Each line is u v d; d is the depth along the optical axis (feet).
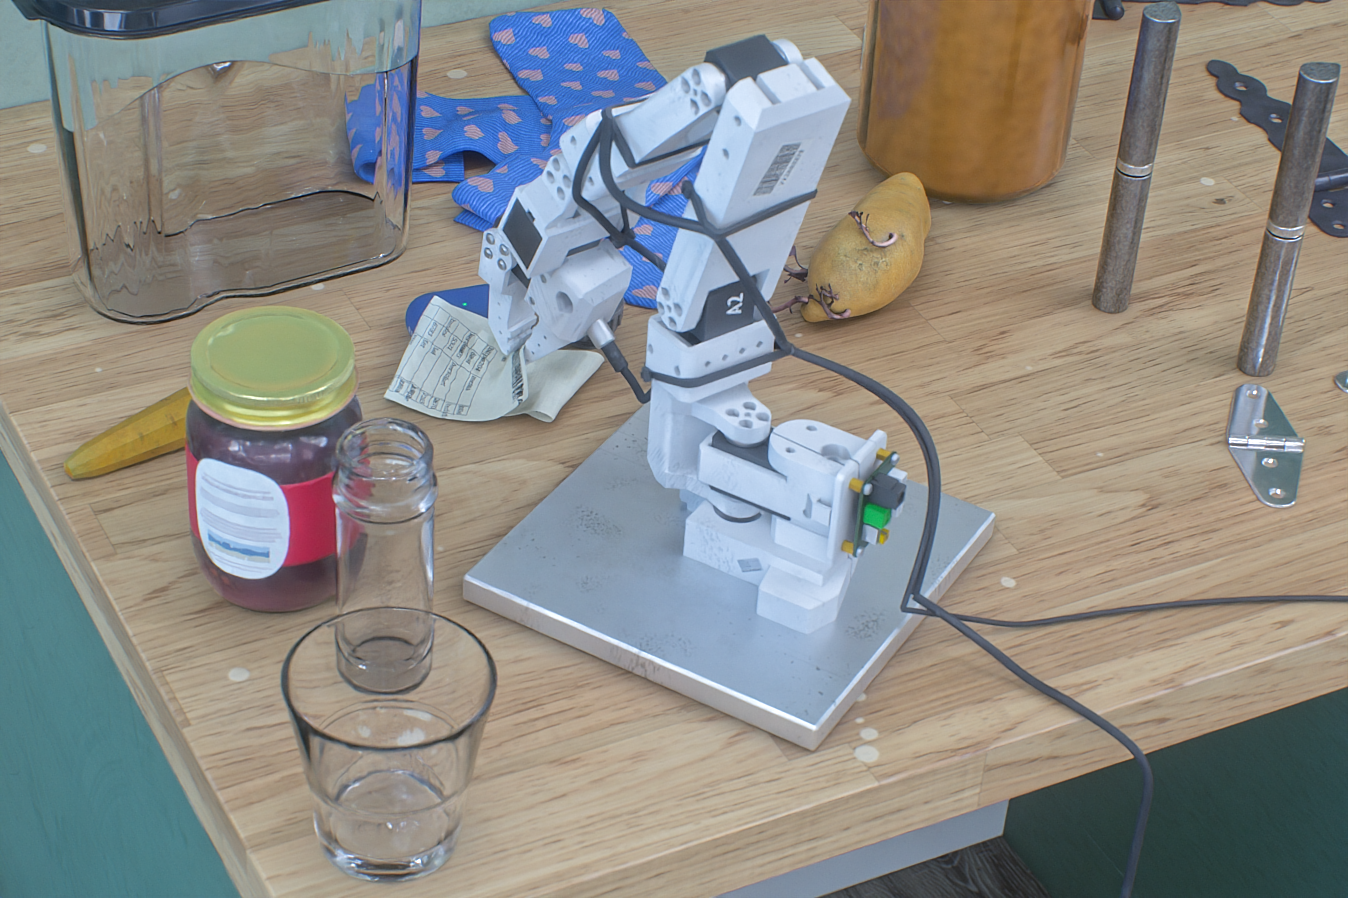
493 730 4.301
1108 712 4.422
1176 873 7.607
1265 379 5.137
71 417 4.841
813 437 4.428
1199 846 7.476
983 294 5.296
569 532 4.599
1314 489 4.890
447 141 5.501
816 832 4.254
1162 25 4.921
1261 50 6.084
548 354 5.039
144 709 4.445
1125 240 5.177
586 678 4.405
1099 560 4.705
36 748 5.305
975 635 4.454
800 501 4.413
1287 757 7.029
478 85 5.777
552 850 4.113
